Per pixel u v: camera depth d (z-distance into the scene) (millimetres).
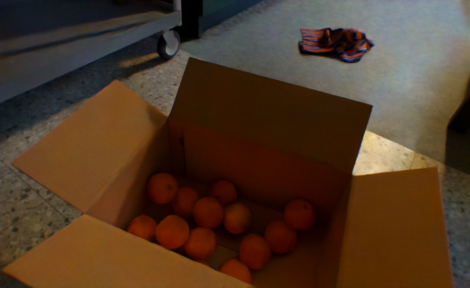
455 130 909
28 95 910
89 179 476
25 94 913
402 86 1072
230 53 1165
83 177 473
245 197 680
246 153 594
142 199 615
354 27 1414
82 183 468
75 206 446
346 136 537
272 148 562
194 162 671
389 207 445
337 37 1186
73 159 480
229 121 583
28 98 900
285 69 1105
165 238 530
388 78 1105
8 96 678
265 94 575
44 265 350
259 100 576
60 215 632
